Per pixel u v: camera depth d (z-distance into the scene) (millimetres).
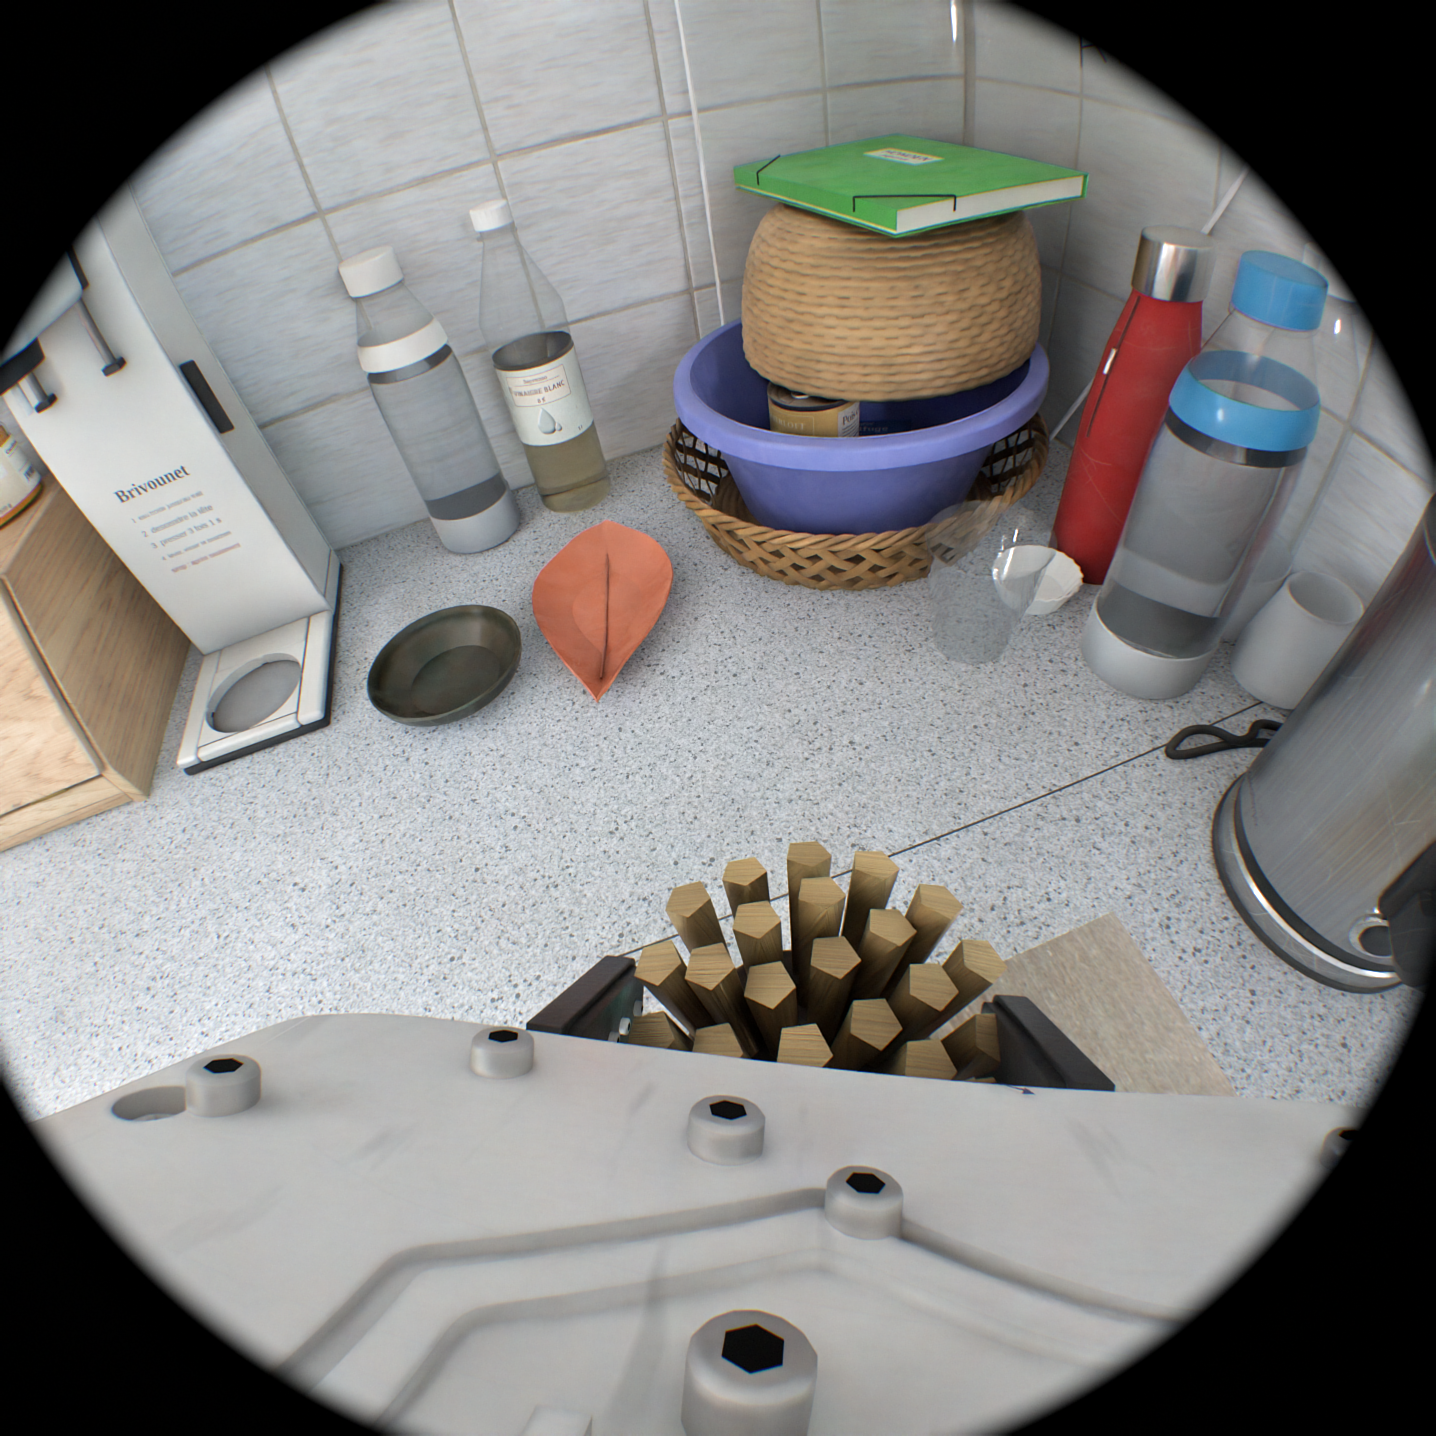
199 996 409
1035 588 524
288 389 597
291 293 541
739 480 583
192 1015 401
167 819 513
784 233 469
